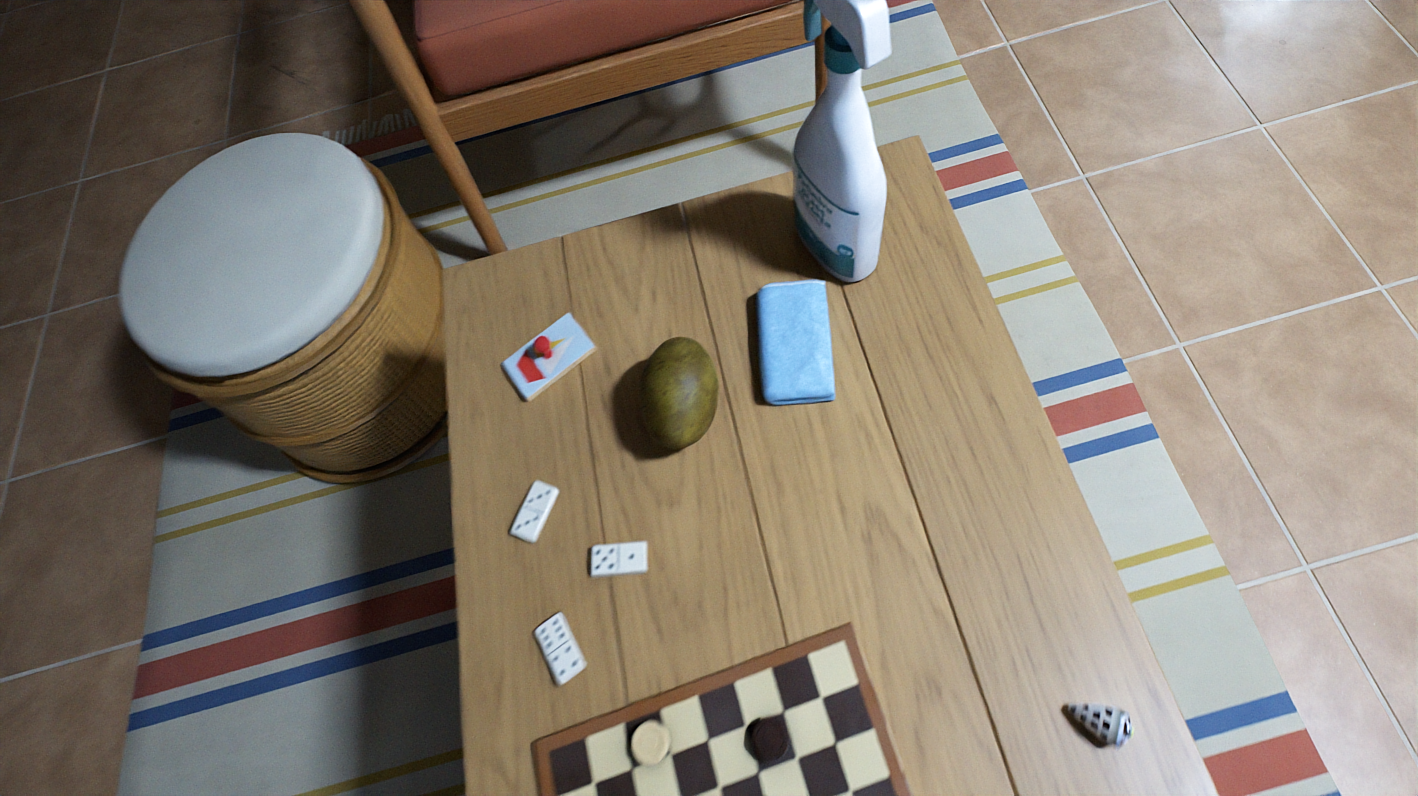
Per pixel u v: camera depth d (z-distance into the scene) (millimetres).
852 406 661
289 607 1107
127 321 928
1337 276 1142
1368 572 958
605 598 613
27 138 1660
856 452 642
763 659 571
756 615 593
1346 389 1065
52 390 1343
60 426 1306
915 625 576
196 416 1276
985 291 696
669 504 642
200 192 993
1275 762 878
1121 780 516
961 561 592
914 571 593
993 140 1330
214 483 1215
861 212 628
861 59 516
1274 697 907
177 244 956
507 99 1067
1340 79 1303
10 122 1692
